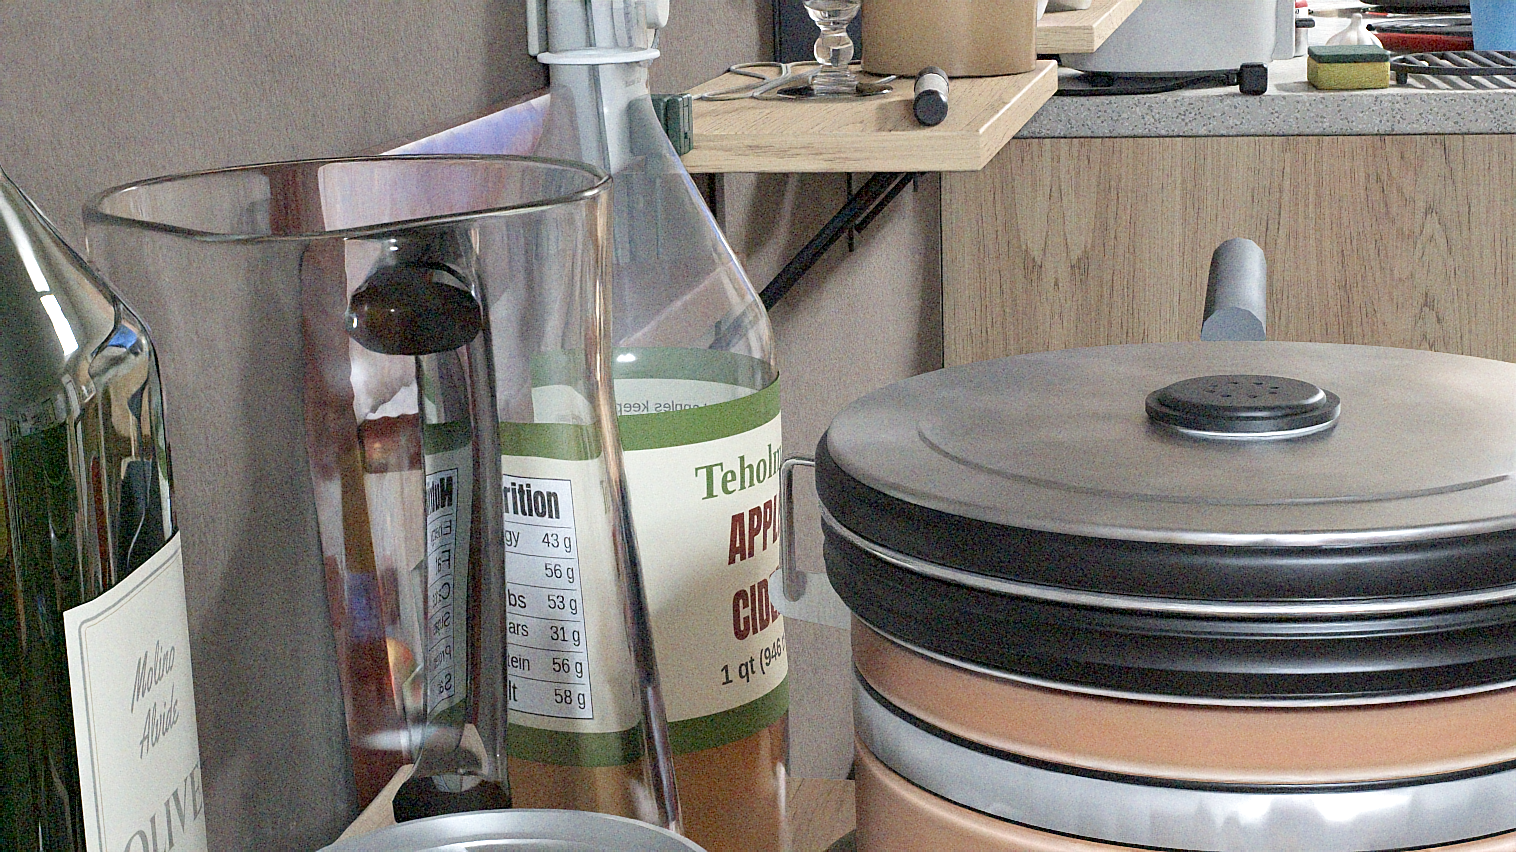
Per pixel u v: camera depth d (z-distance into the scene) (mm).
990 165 2338
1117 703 326
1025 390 394
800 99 1317
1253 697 319
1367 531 313
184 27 778
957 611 335
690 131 1147
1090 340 2356
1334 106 2261
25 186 683
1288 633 315
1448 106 2241
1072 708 330
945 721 346
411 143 916
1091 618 322
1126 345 429
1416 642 316
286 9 855
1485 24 2460
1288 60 2584
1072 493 335
